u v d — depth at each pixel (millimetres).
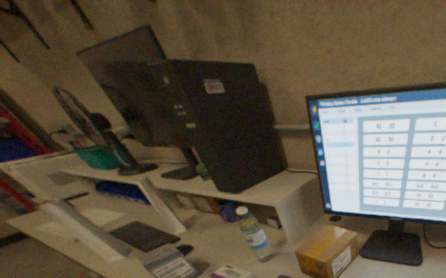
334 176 594
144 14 722
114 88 798
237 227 921
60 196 1429
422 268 627
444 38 471
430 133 447
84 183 1386
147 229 933
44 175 1351
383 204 606
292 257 720
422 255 653
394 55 525
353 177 577
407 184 541
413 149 479
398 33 496
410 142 471
